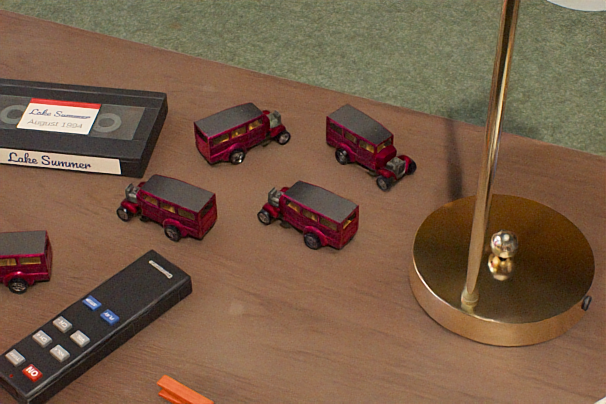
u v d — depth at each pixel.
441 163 1.063
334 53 1.919
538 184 1.040
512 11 0.708
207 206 0.990
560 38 1.948
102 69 1.177
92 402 0.859
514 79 1.861
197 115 1.119
